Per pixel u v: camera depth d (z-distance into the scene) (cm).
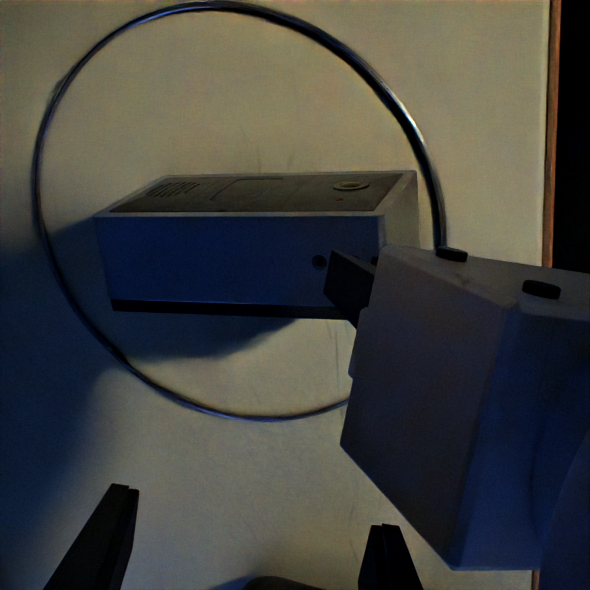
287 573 46.0
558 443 12.6
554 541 10.0
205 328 41.3
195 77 36.3
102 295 42.5
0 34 38.5
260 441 43.0
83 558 13.3
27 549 52.0
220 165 37.6
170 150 38.1
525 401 12.9
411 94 33.8
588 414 12.3
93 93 38.2
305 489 43.3
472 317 13.4
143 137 38.3
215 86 36.2
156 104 37.4
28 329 44.9
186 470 45.4
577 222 109.0
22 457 48.9
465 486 13.1
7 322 45.2
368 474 16.2
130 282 33.7
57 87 38.6
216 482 45.0
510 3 31.3
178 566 48.4
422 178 35.0
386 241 29.8
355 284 23.5
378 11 32.9
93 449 46.9
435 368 14.3
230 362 41.7
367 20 33.1
